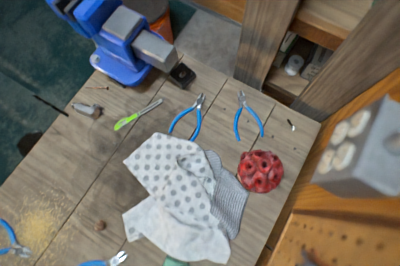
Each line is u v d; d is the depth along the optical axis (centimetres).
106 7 43.3
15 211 52.2
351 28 40.2
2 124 155.4
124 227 50.7
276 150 54.7
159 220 50.3
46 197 52.9
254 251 48.7
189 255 48.6
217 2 163.6
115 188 53.1
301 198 47.4
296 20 44.0
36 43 173.4
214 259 47.5
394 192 22.7
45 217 51.6
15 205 52.6
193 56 166.8
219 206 48.7
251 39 49.4
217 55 166.5
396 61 36.3
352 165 24.1
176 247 47.7
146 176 53.5
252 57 54.6
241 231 49.8
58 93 161.0
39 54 170.5
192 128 56.8
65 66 167.1
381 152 23.8
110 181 53.6
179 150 54.7
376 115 25.0
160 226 50.0
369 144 24.2
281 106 57.8
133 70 53.4
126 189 53.0
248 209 51.1
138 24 44.5
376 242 18.8
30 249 49.9
